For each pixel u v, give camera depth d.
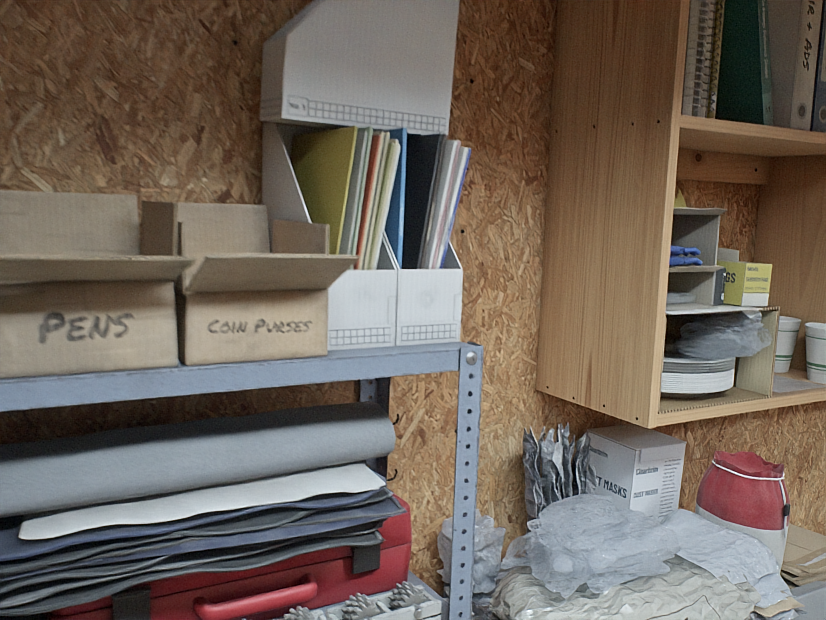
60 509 0.878
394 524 1.148
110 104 1.054
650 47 1.212
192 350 0.859
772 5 1.360
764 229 1.729
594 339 1.345
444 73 1.074
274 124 1.100
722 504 1.437
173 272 0.805
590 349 1.354
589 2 1.324
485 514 1.473
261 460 0.973
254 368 0.888
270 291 0.895
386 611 1.050
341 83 1.010
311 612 1.033
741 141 1.382
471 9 1.312
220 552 0.951
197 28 1.097
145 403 1.131
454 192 1.031
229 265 0.799
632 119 1.250
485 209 1.380
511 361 1.455
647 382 1.244
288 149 1.165
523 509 1.519
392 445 1.086
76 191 1.048
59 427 1.077
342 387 1.286
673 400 1.340
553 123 1.416
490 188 1.379
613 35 1.279
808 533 1.691
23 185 1.015
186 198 1.121
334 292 0.974
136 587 0.958
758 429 1.851
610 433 1.516
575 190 1.372
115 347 0.818
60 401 0.790
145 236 0.969
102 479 0.875
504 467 1.481
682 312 1.240
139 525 0.889
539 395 1.500
